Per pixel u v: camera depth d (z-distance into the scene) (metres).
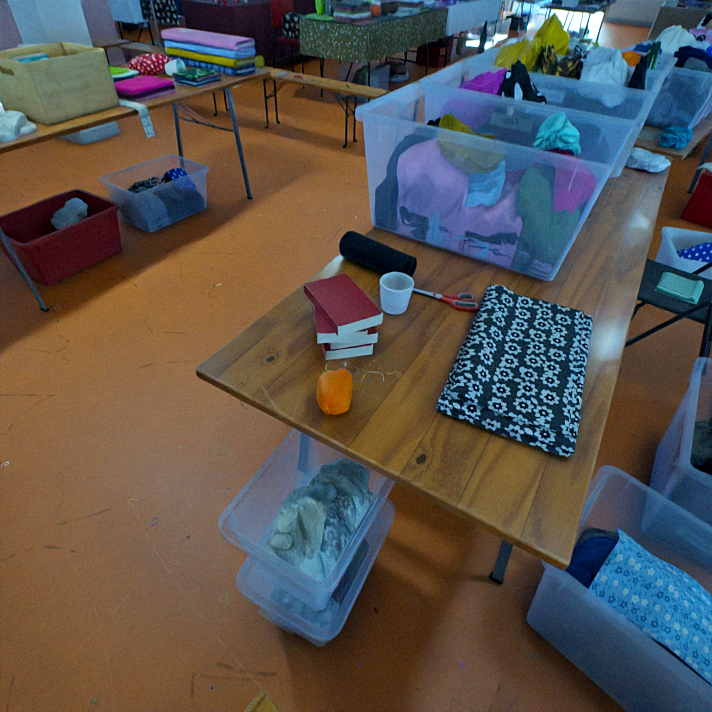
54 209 2.639
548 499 0.807
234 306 2.410
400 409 0.943
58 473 1.654
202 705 1.185
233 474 1.681
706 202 3.257
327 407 0.884
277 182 3.579
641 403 2.027
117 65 6.093
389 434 0.896
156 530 1.516
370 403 0.952
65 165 3.644
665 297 1.829
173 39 2.936
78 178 3.477
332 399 0.874
